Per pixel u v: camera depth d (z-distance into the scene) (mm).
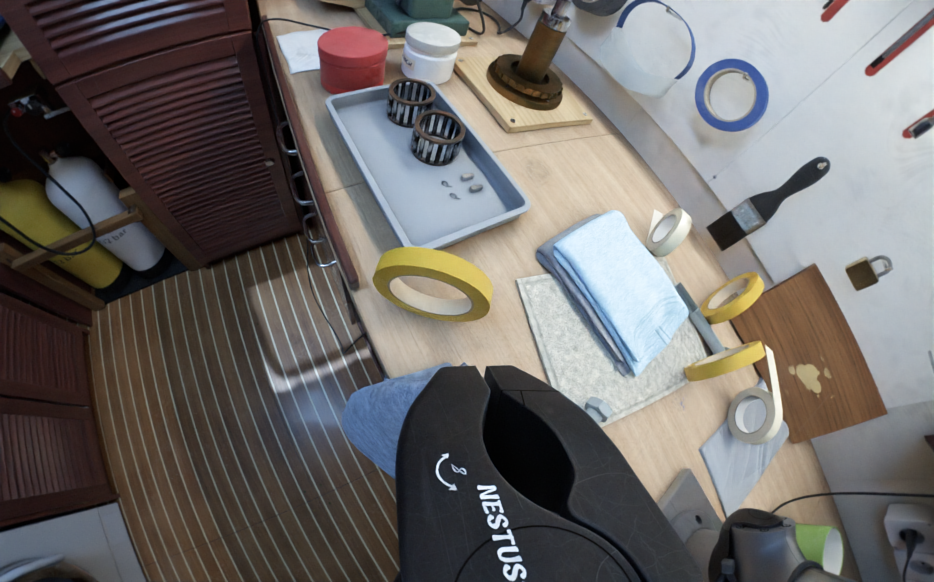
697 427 368
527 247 414
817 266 353
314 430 976
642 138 582
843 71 244
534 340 361
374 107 451
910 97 189
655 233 479
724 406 395
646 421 353
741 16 323
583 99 638
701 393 393
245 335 1037
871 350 304
